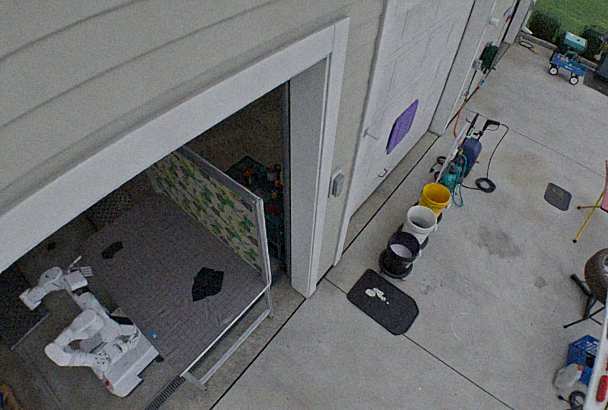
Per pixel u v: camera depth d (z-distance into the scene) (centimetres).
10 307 284.9
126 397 248.0
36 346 269.9
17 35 47.6
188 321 225.8
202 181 212.4
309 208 209.9
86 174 70.9
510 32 715.9
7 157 56.5
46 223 68.0
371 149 311.8
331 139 170.7
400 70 265.0
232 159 436.4
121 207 368.0
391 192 410.0
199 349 214.1
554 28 724.7
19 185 61.4
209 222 258.4
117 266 249.6
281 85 165.0
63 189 67.8
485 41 421.1
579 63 654.9
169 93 81.9
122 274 245.6
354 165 226.2
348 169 224.2
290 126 171.4
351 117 183.1
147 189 397.0
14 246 63.6
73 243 342.9
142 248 261.2
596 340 267.3
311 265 266.7
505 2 408.6
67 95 61.3
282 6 97.4
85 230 354.6
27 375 252.3
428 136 485.0
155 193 298.7
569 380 255.4
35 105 56.3
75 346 274.3
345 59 145.5
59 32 54.0
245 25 89.9
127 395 246.3
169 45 74.7
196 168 205.4
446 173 373.9
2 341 267.7
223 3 79.8
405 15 219.2
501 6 397.1
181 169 225.5
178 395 256.8
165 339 216.8
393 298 319.4
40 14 49.1
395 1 149.0
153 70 74.5
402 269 317.5
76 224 359.0
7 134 54.9
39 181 64.7
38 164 62.3
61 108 61.5
